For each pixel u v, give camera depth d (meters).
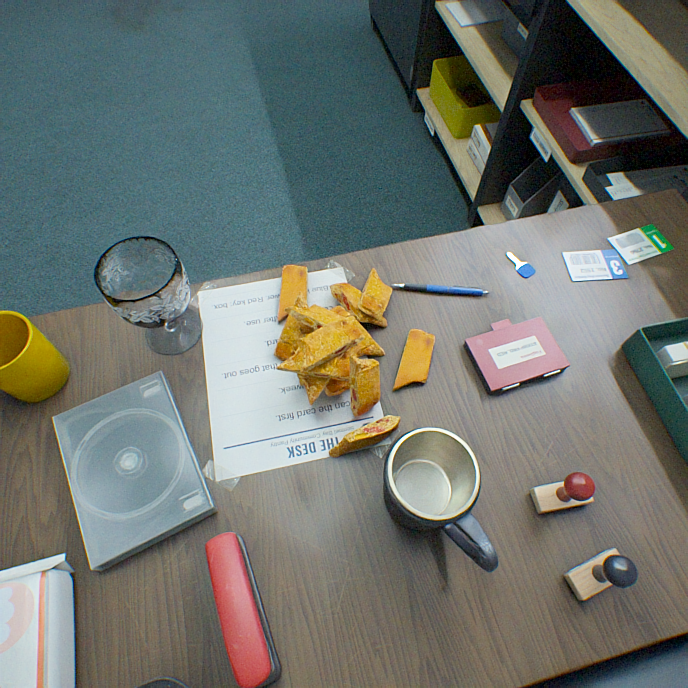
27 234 1.722
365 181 1.866
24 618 0.460
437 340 0.674
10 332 0.607
